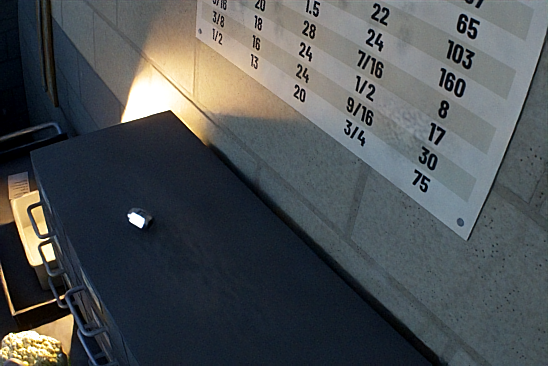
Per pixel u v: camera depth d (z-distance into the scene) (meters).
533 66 0.383
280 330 0.600
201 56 0.848
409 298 0.608
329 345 0.590
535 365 0.464
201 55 0.847
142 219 0.690
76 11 1.429
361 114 0.574
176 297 0.620
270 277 0.667
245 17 0.699
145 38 1.024
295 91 0.659
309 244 0.750
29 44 2.378
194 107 0.923
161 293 0.621
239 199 0.786
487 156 0.452
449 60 0.454
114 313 0.584
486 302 0.506
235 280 0.656
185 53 0.893
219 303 0.622
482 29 0.413
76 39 1.500
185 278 0.647
